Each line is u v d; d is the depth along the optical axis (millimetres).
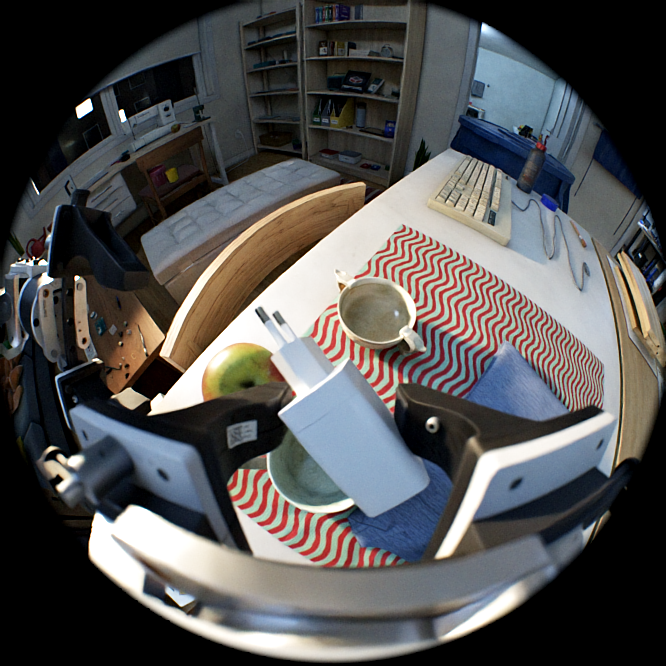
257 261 380
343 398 74
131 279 84
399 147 1558
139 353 599
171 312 1180
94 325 649
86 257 75
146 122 1107
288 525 158
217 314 332
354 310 260
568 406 199
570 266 336
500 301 281
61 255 70
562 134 837
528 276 312
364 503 71
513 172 686
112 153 1039
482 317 267
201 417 61
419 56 891
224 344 248
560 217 465
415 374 231
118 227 1477
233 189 1029
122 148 1093
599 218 906
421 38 736
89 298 722
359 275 297
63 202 866
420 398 81
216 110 1581
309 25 799
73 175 819
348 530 156
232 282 344
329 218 445
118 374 558
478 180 442
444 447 69
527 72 1604
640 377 196
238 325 260
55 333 85
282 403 88
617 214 734
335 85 1372
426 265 309
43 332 74
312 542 150
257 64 1337
